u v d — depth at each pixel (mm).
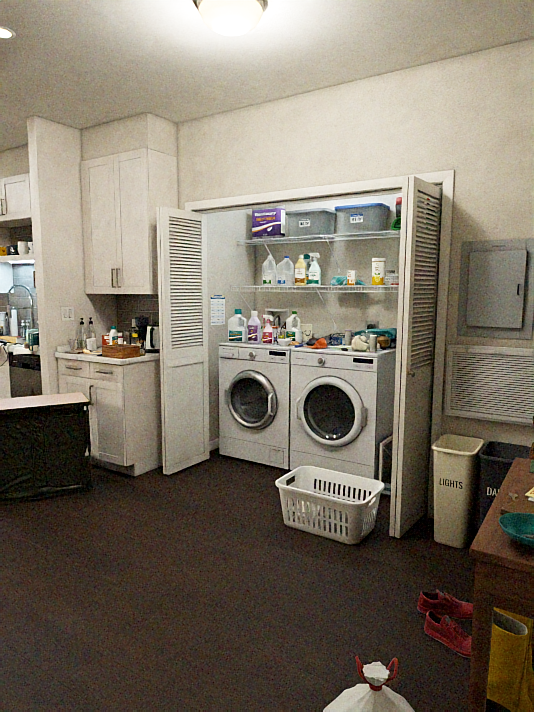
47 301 3979
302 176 3406
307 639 2065
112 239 4007
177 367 3851
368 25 2478
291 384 3859
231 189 3736
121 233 3952
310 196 3389
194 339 3990
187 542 2856
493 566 1163
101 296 4407
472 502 2825
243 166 3656
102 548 2788
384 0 2264
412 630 2121
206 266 4019
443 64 2849
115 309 4546
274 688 1811
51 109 3644
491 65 2719
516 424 2844
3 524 3069
